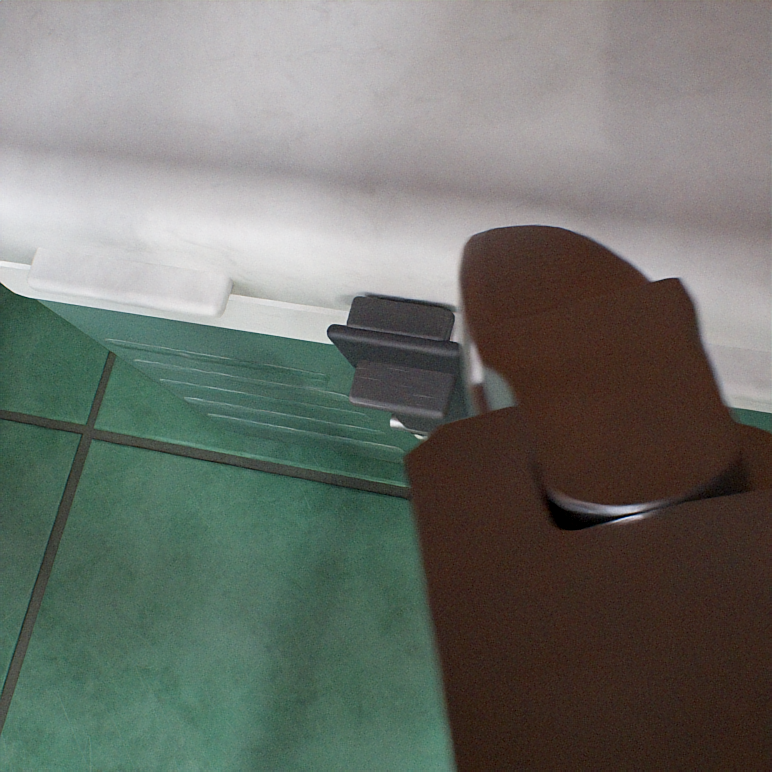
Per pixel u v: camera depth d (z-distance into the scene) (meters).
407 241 0.556
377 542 0.873
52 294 0.691
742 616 0.069
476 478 0.085
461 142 0.565
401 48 0.586
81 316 0.727
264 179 0.580
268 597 0.881
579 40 0.566
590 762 0.063
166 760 0.865
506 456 0.086
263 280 0.603
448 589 0.077
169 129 0.604
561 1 0.573
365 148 0.576
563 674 0.068
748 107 0.538
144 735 0.874
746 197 0.527
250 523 0.899
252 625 0.878
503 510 0.082
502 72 0.570
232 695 0.867
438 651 0.072
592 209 0.541
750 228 0.522
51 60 0.633
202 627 0.886
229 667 0.873
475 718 0.067
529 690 0.068
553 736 0.065
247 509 0.902
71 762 0.881
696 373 0.088
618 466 0.082
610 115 0.552
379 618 0.858
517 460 0.086
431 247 0.553
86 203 0.602
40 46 0.637
